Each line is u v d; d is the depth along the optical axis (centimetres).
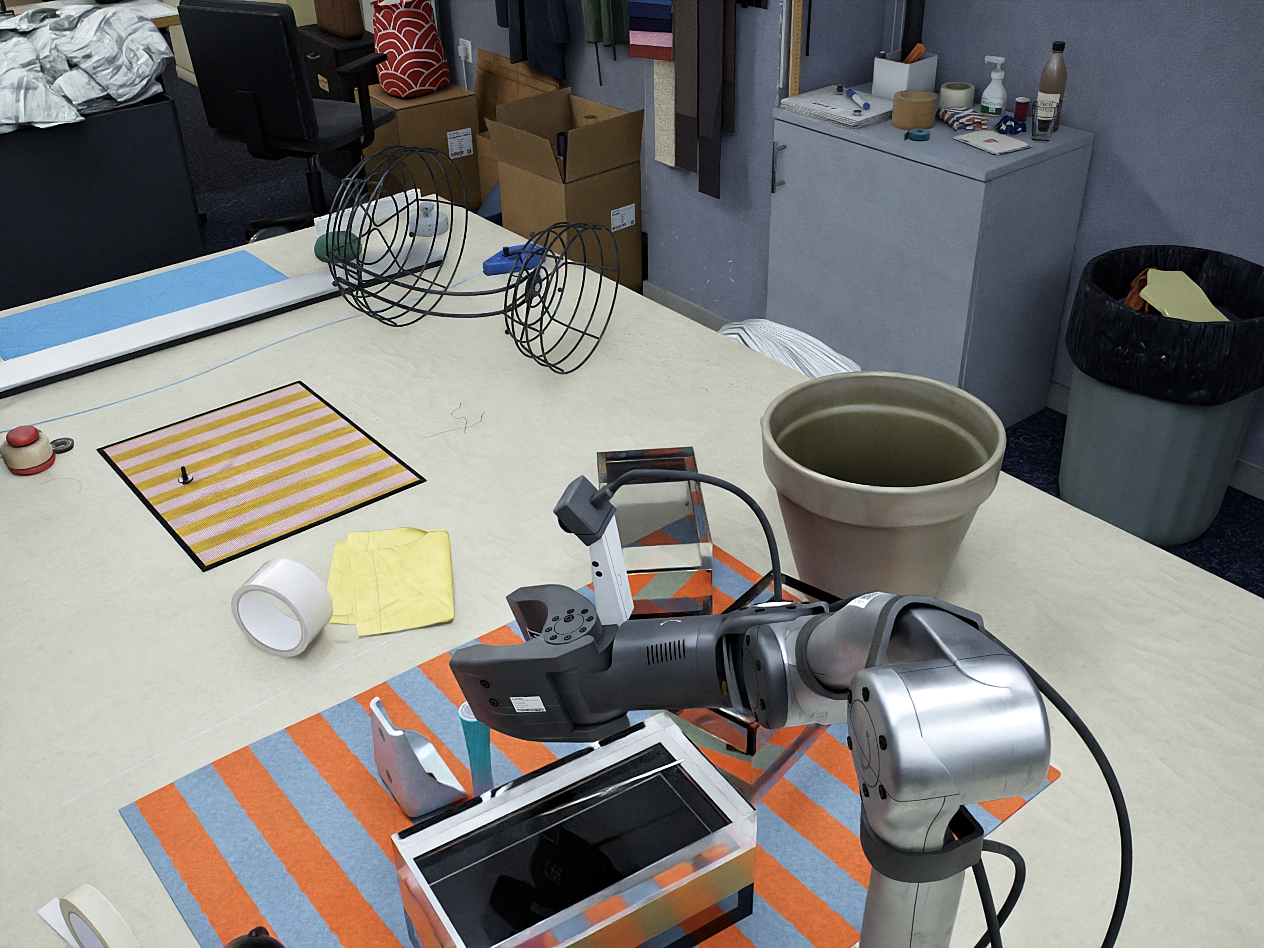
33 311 209.2
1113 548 146.1
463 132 464.3
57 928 104.0
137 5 445.2
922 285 306.3
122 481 163.5
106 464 167.2
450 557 146.0
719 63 328.5
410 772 109.5
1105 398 272.7
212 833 112.0
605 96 448.9
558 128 407.9
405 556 146.4
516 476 162.4
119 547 150.7
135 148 400.2
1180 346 254.1
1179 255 284.7
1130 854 67.8
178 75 657.5
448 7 509.9
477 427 173.5
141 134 399.6
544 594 94.8
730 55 328.8
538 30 447.7
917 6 314.4
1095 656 130.1
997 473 124.9
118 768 119.6
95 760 120.6
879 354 326.2
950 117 306.0
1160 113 287.9
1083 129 304.8
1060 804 113.2
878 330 323.4
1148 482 275.4
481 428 173.2
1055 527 150.0
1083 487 287.6
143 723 124.8
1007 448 324.0
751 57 328.8
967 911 103.6
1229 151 278.5
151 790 117.1
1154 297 269.2
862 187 310.3
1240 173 278.3
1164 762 117.2
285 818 113.4
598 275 217.0
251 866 108.8
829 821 111.7
